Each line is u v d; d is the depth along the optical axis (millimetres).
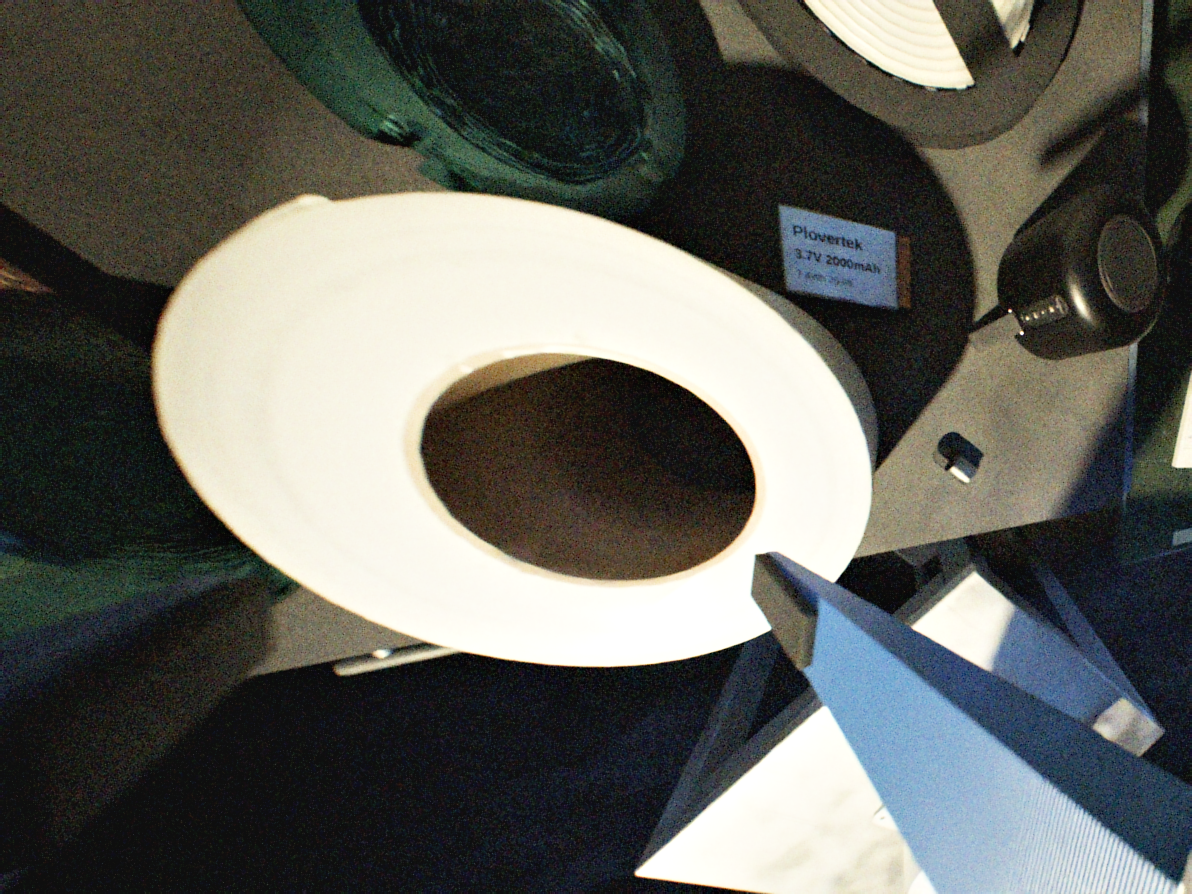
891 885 388
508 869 1147
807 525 155
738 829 298
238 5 129
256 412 97
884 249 211
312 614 183
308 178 144
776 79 180
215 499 100
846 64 176
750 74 176
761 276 202
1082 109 229
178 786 832
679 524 180
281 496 103
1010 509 305
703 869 298
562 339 112
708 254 191
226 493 100
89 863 822
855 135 196
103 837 816
